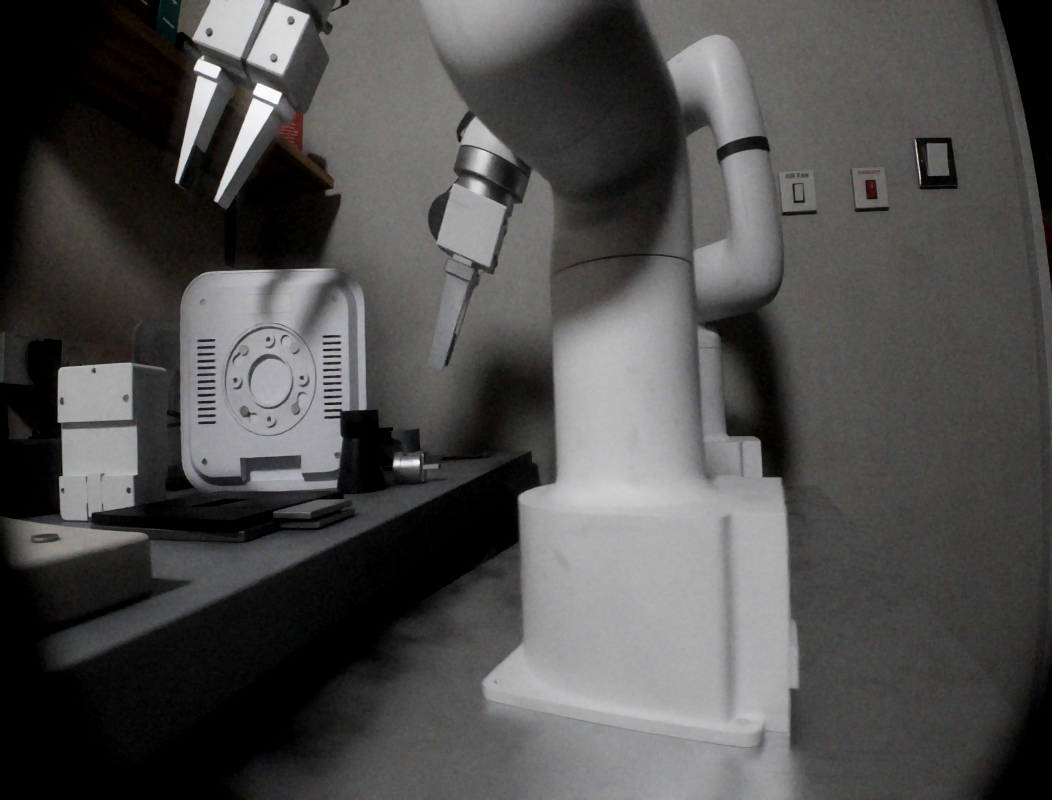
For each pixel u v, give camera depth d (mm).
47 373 485
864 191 932
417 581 494
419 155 1063
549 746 194
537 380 1010
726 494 242
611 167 230
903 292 925
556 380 263
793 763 170
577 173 227
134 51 570
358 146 1083
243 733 200
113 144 701
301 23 388
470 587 393
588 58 175
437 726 210
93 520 297
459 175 508
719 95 534
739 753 180
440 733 205
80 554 154
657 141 238
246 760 182
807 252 952
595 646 212
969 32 920
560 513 223
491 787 171
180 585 200
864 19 952
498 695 228
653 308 236
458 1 169
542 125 191
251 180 966
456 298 490
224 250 967
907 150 933
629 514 209
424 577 513
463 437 1025
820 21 964
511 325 1022
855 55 953
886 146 939
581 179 234
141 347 654
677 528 199
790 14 973
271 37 385
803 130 962
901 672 218
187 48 696
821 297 945
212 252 933
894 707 192
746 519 197
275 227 1102
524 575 250
